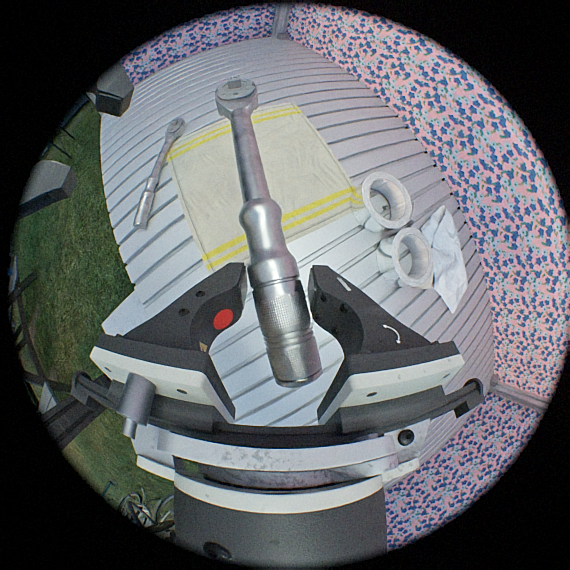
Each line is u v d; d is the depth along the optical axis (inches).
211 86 11.74
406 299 14.36
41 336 28.93
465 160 11.22
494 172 8.73
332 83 13.46
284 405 13.14
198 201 12.13
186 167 11.89
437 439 16.10
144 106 10.64
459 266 14.39
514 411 9.80
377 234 13.93
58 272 32.43
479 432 13.15
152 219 11.68
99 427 33.98
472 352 16.19
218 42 10.16
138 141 11.01
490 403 15.62
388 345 2.48
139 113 10.64
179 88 11.16
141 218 10.69
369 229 13.59
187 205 12.02
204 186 12.15
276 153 12.80
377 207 13.93
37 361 18.23
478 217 13.72
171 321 2.58
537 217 5.86
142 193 10.53
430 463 15.24
